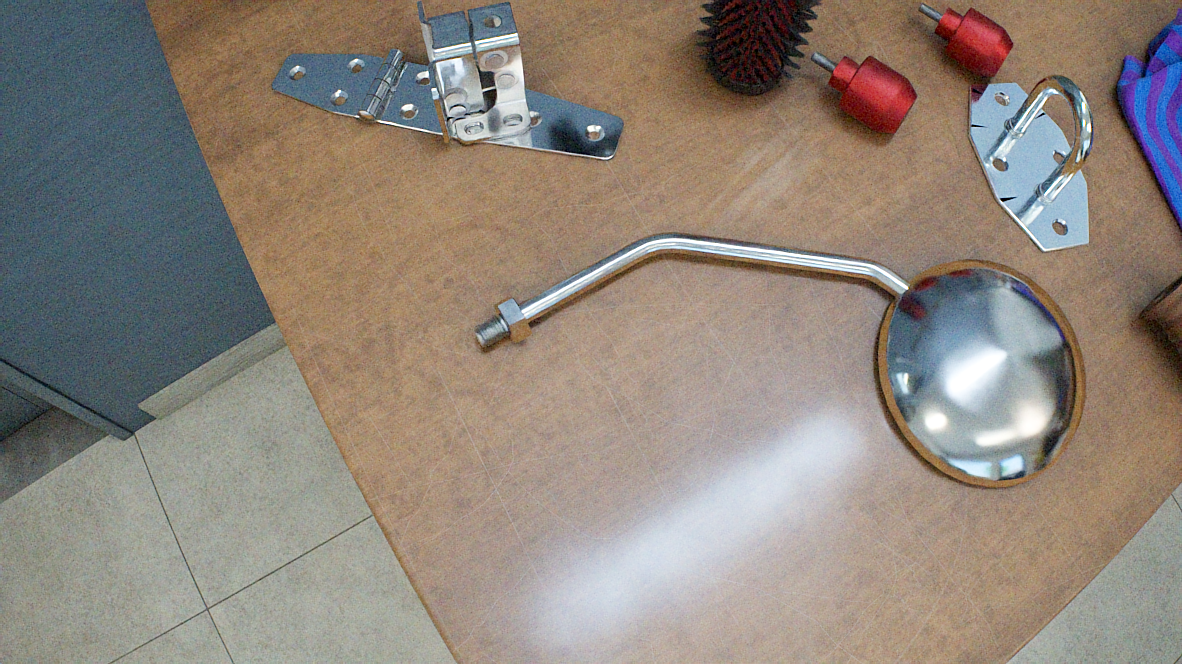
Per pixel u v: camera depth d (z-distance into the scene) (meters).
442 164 0.370
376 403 0.328
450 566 0.305
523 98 0.378
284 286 0.347
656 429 0.325
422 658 1.024
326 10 0.407
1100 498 0.313
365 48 0.397
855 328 0.342
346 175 0.368
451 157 0.372
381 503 0.313
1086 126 0.320
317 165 0.370
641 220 0.360
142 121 0.687
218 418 1.141
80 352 0.900
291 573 1.062
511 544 0.308
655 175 0.369
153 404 1.090
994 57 0.373
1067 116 0.389
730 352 0.338
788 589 0.302
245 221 0.359
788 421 0.327
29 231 0.697
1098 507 0.312
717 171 0.370
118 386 1.010
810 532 0.310
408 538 0.308
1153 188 0.374
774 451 0.322
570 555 0.307
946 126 0.383
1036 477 0.317
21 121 0.591
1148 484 0.315
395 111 0.379
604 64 0.392
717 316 0.344
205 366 1.098
